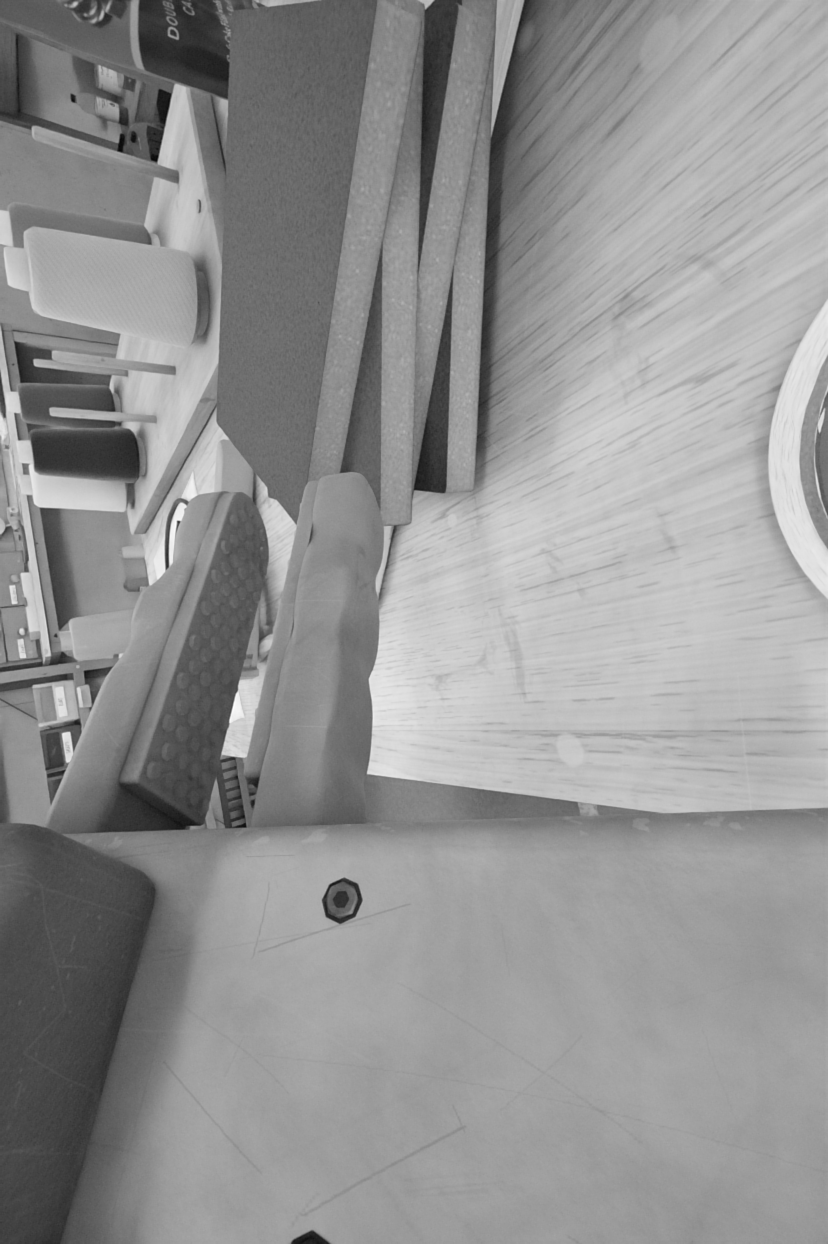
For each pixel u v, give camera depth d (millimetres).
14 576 2088
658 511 161
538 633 204
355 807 86
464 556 232
